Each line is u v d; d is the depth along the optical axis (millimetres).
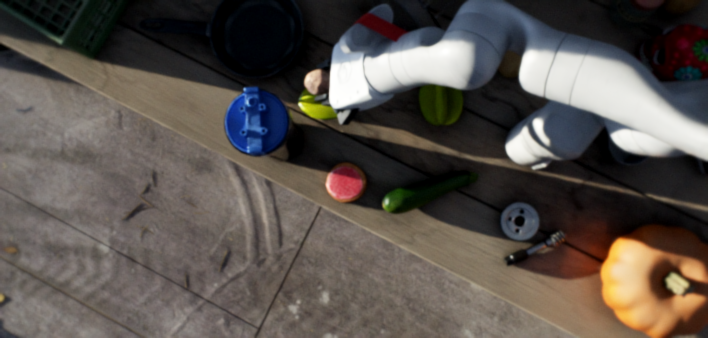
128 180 2124
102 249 2112
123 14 1347
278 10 1311
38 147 2163
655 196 1215
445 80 685
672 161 1217
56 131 2162
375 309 2012
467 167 1252
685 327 1071
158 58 1332
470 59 635
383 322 2006
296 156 1286
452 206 1249
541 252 1226
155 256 2093
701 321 1069
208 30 1291
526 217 1212
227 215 2082
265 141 1022
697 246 1083
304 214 2059
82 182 2138
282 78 1303
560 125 920
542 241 1212
